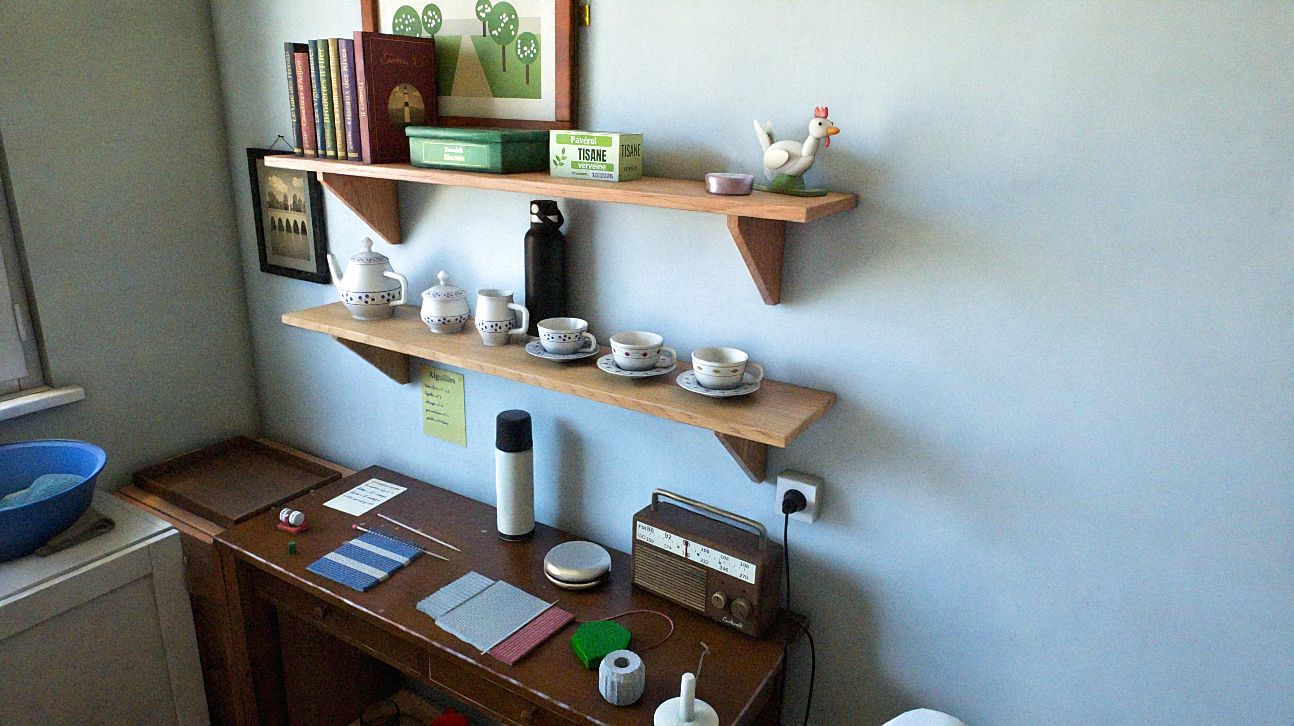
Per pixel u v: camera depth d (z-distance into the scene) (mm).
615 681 1202
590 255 1516
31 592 1391
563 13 1388
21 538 1458
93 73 1723
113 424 1890
